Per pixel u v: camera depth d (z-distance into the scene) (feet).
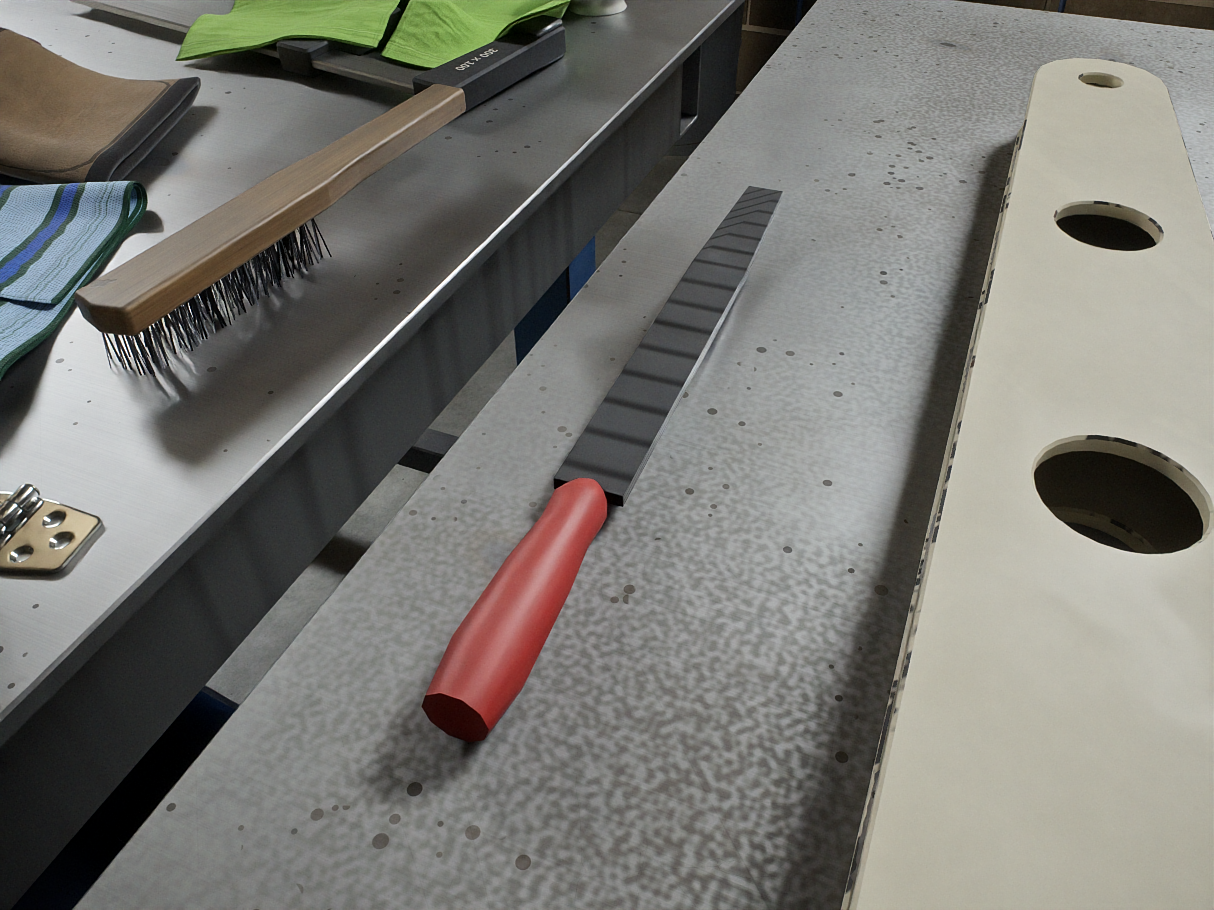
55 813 1.349
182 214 1.911
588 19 2.773
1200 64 2.493
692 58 3.169
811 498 1.307
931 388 1.486
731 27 8.130
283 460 1.412
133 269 1.494
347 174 1.769
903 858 0.782
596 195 2.627
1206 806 0.815
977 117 2.248
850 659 1.110
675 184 2.000
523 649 1.034
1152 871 0.774
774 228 1.860
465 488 1.324
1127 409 1.209
